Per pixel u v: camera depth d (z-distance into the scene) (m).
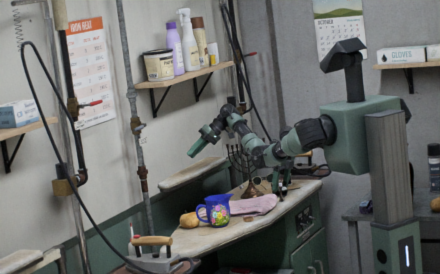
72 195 3.314
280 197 3.992
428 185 4.492
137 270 3.287
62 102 3.048
